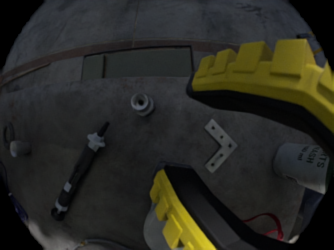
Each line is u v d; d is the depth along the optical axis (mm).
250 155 214
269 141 214
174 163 74
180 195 51
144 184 214
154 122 217
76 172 190
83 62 995
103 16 1097
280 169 191
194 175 69
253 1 1092
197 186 61
